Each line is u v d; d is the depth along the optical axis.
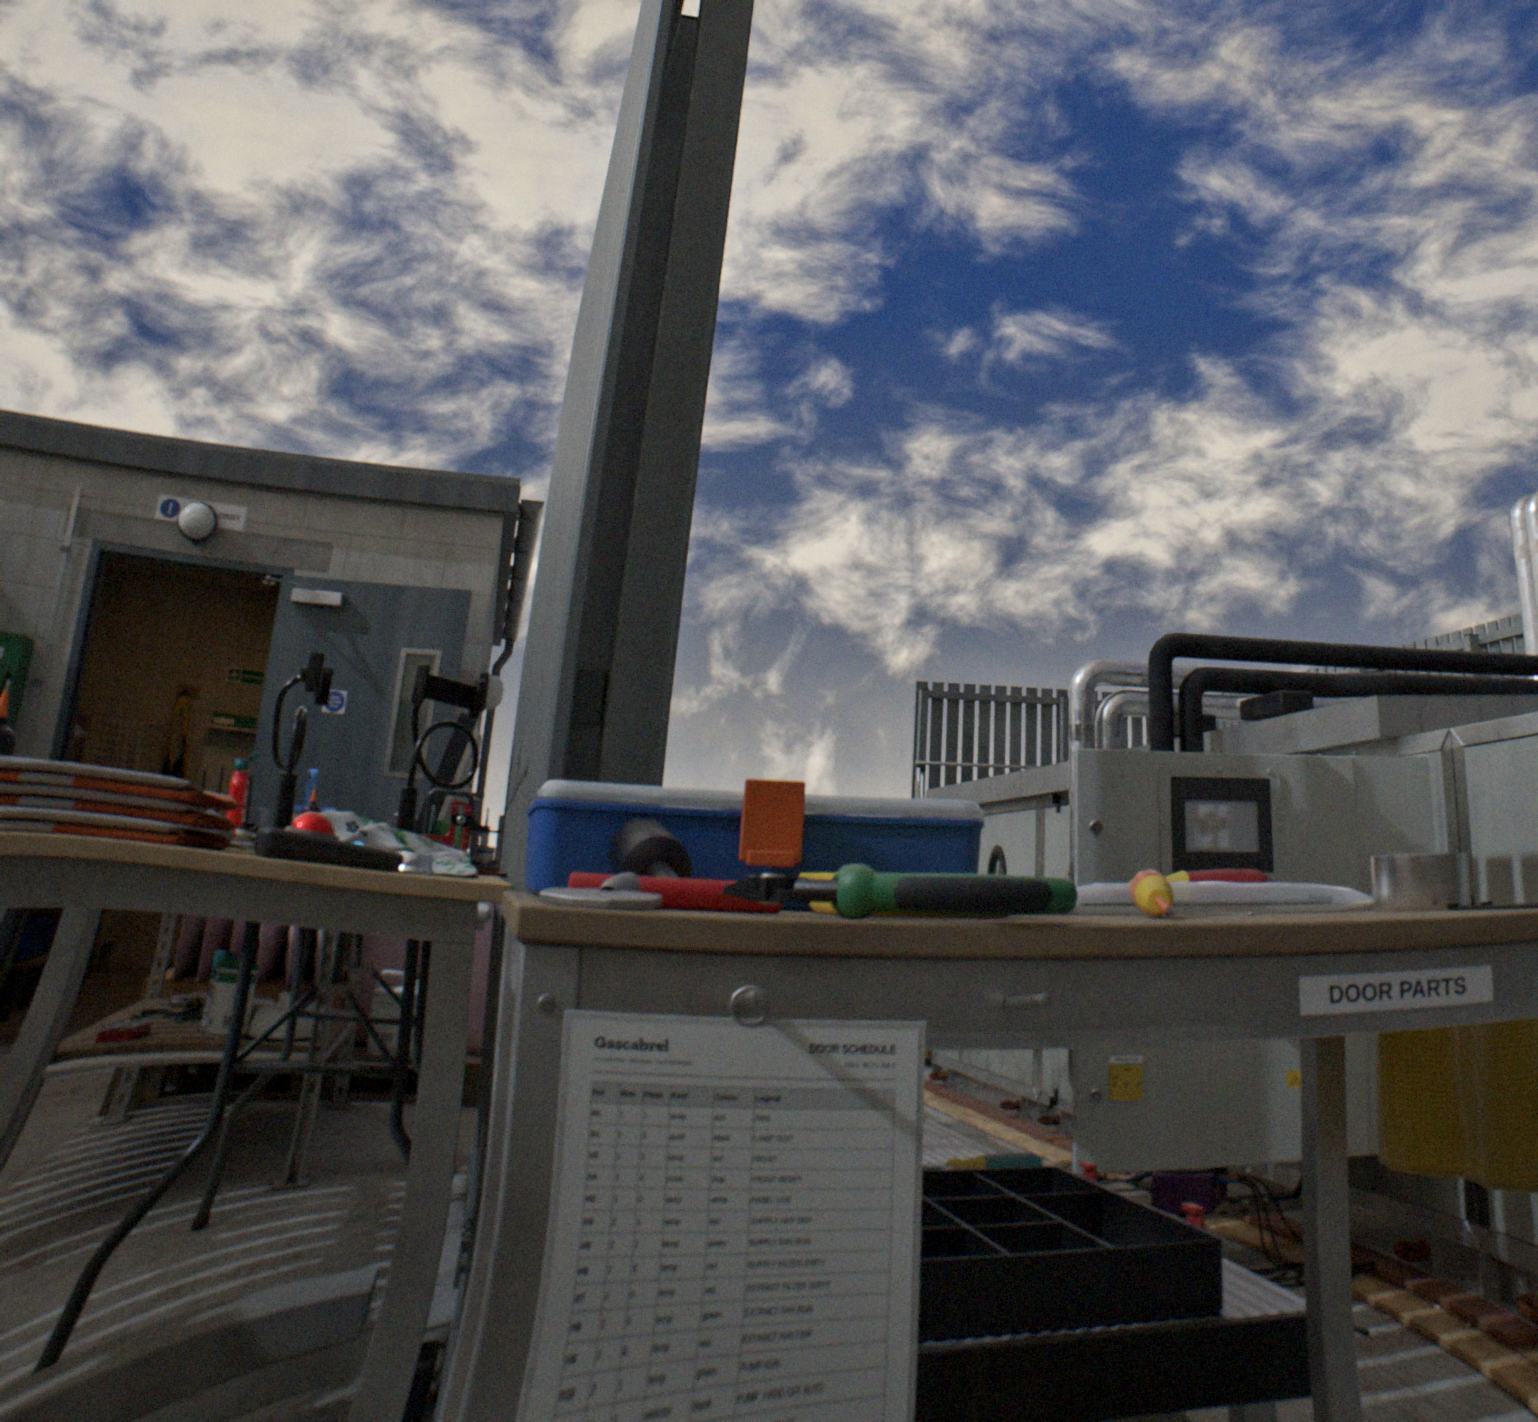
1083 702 4.435
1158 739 3.866
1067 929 0.650
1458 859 0.899
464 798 6.938
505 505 7.039
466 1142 3.930
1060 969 0.648
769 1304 0.525
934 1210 1.142
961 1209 1.173
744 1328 0.519
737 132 1.658
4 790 1.260
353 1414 1.133
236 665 9.037
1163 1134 2.645
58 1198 3.499
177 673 8.886
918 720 10.472
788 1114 0.560
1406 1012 0.686
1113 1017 0.645
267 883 1.264
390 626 6.570
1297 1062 2.760
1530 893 2.723
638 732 1.355
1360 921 0.693
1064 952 0.645
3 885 1.192
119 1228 2.332
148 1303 2.768
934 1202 1.170
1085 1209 1.202
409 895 1.303
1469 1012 0.695
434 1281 1.171
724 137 1.649
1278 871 2.919
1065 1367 0.926
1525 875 2.749
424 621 6.609
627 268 1.531
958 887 0.642
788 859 0.785
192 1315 2.172
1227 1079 2.718
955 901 0.640
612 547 2.103
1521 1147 0.845
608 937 0.590
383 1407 1.138
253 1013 3.782
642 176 1.581
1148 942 0.658
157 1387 2.087
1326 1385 0.902
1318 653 4.110
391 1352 1.148
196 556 6.528
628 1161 0.533
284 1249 2.915
